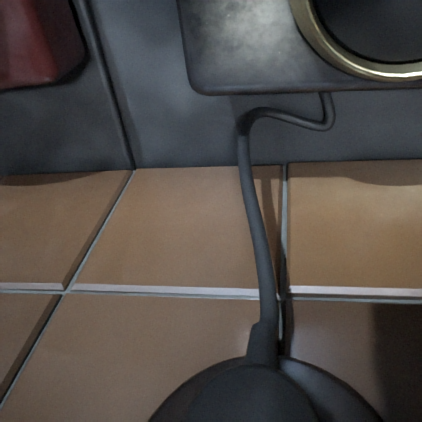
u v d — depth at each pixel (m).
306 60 0.158
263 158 0.261
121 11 0.227
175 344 0.158
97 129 0.268
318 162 0.251
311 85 0.164
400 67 0.146
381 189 0.221
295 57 0.158
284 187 0.241
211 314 0.168
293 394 0.096
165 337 0.161
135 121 0.261
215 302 0.172
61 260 0.208
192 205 0.233
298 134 0.249
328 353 0.147
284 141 0.253
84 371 0.153
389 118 0.236
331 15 0.143
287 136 0.251
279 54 0.158
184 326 0.164
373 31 0.144
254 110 0.227
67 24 0.208
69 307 0.180
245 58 0.161
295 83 0.164
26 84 0.200
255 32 0.156
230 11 0.153
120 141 0.270
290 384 0.098
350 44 0.147
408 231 0.192
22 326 0.176
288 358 0.134
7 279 0.202
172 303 0.175
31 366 0.158
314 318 0.160
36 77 0.195
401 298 0.166
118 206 0.240
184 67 0.238
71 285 0.197
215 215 0.223
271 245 0.199
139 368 0.152
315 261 0.184
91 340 0.164
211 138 0.259
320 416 0.118
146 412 0.138
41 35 0.188
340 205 0.214
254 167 0.257
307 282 0.174
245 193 0.172
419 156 0.245
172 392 0.131
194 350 0.155
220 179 0.251
